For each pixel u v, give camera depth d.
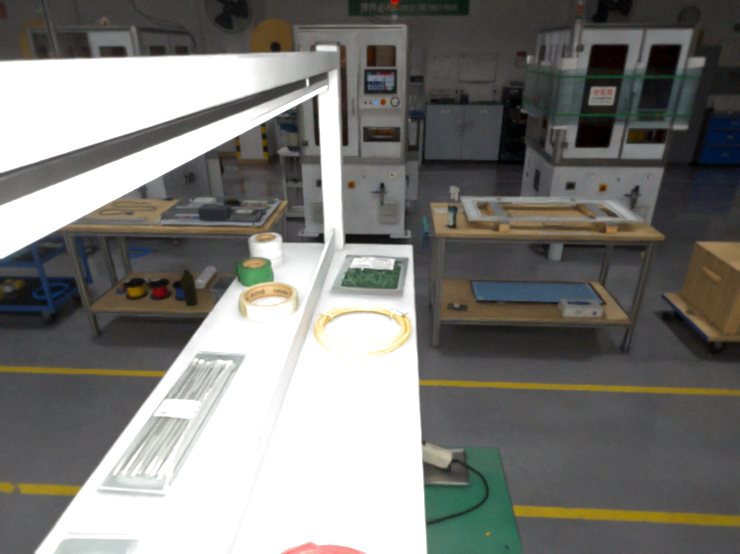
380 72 4.081
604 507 2.109
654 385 2.869
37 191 0.177
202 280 3.494
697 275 3.351
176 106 0.265
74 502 0.475
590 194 4.545
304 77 0.609
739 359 3.105
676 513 2.080
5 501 2.145
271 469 0.512
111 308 3.253
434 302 3.133
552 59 4.524
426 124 8.076
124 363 3.084
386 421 0.578
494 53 7.992
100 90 0.198
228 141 8.831
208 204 3.092
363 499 0.478
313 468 0.513
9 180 0.165
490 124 8.020
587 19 7.170
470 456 1.304
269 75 0.449
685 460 2.347
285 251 1.063
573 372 2.986
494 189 6.855
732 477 2.254
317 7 7.857
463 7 7.738
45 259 3.361
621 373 2.975
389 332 0.758
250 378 0.654
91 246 4.894
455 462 1.248
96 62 0.198
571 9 7.598
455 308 3.215
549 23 7.769
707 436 2.492
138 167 0.245
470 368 3.026
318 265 0.867
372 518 0.458
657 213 5.843
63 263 4.527
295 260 1.017
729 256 3.136
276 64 0.472
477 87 8.221
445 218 3.126
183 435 0.541
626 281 4.146
